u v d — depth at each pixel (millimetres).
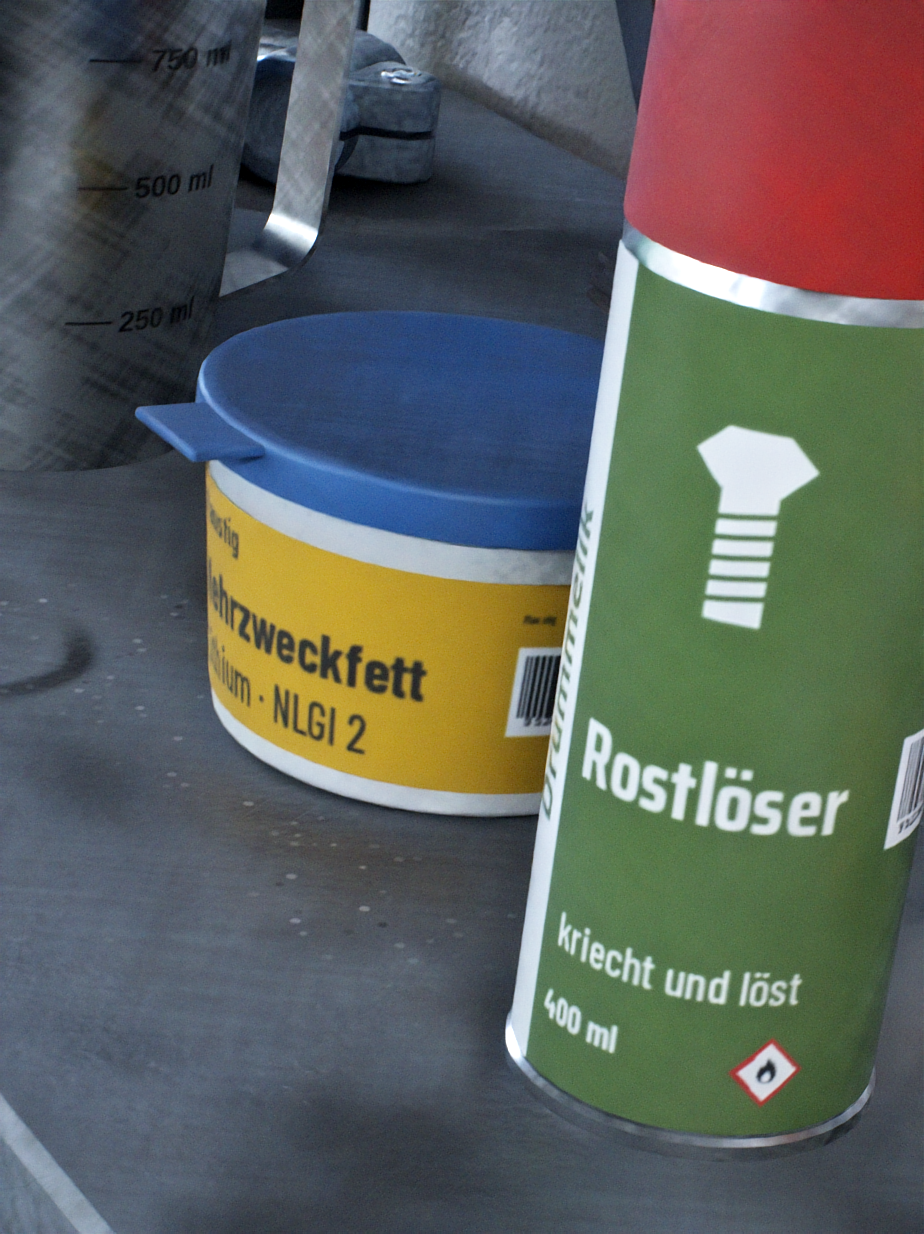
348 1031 582
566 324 980
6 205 775
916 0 485
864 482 514
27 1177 532
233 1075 562
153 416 645
